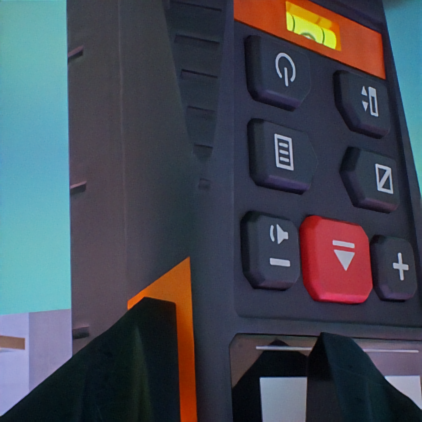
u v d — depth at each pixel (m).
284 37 0.128
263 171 0.116
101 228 0.121
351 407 0.103
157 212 0.114
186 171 0.111
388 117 0.141
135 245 0.116
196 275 0.108
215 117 0.112
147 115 0.117
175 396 0.096
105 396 0.096
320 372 0.111
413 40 0.170
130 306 0.115
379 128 0.138
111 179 0.121
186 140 0.112
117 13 0.125
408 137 0.146
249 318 0.110
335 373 0.107
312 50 0.133
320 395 0.109
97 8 0.128
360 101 0.136
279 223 0.116
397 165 0.144
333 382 0.106
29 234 0.328
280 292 0.117
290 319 0.117
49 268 0.402
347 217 0.131
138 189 0.117
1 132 0.212
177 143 0.113
